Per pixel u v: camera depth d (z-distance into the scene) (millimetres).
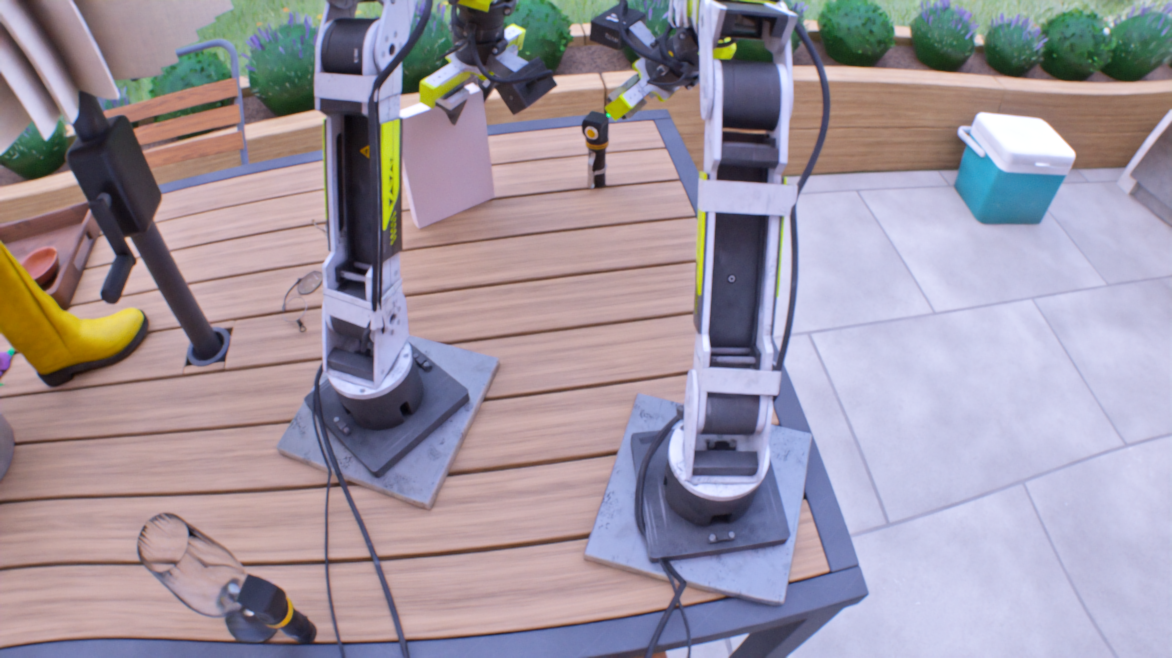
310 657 554
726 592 590
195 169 1844
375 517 661
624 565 610
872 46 2000
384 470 676
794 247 508
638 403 734
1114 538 1279
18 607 562
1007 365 1667
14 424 727
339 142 585
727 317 571
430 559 631
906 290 1873
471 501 675
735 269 559
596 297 862
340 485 694
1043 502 1368
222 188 1066
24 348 710
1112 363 1647
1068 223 2107
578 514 663
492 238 947
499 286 880
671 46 747
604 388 767
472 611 594
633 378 777
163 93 1757
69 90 404
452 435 711
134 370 793
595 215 971
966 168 2112
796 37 1972
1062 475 1412
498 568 625
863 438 1542
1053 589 1214
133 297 891
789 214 508
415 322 841
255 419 743
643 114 1158
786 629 687
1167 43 2084
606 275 889
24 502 648
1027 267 1939
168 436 723
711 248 524
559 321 837
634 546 622
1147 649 1113
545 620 588
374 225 554
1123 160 2364
